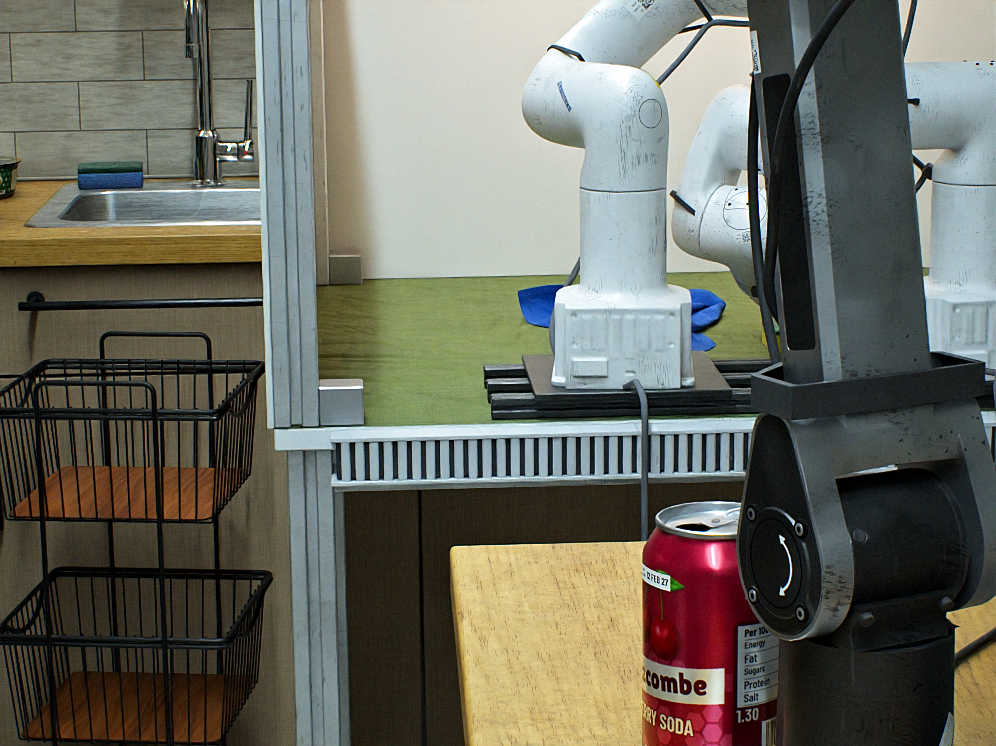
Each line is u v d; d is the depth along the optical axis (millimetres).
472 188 2871
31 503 2868
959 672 1215
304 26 2044
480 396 2236
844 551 906
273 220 2077
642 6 2270
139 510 2831
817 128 916
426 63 2836
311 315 2097
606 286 2160
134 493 2909
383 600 3195
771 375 948
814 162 917
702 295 2625
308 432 2119
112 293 3090
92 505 2856
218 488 2811
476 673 1222
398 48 2830
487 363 2385
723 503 1081
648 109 2126
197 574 3083
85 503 2865
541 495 3176
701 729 1044
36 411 2751
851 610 917
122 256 3057
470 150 2861
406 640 3209
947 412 944
